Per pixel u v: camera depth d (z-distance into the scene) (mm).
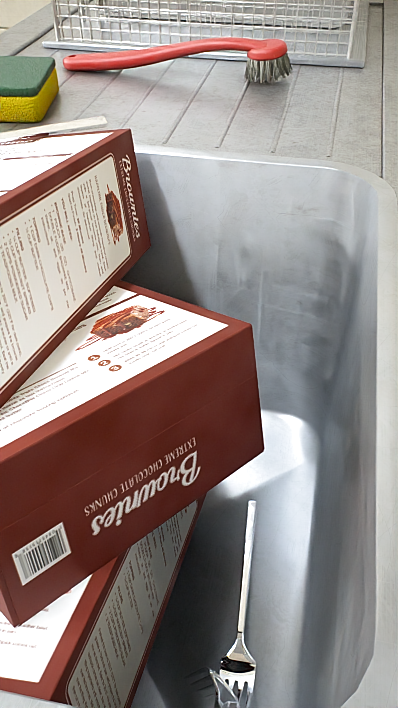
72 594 367
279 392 686
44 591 358
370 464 309
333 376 621
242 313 635
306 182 543
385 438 306
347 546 348
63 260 425
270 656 506
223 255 600
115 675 388
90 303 463
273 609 535
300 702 477
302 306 616
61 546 357
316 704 381
